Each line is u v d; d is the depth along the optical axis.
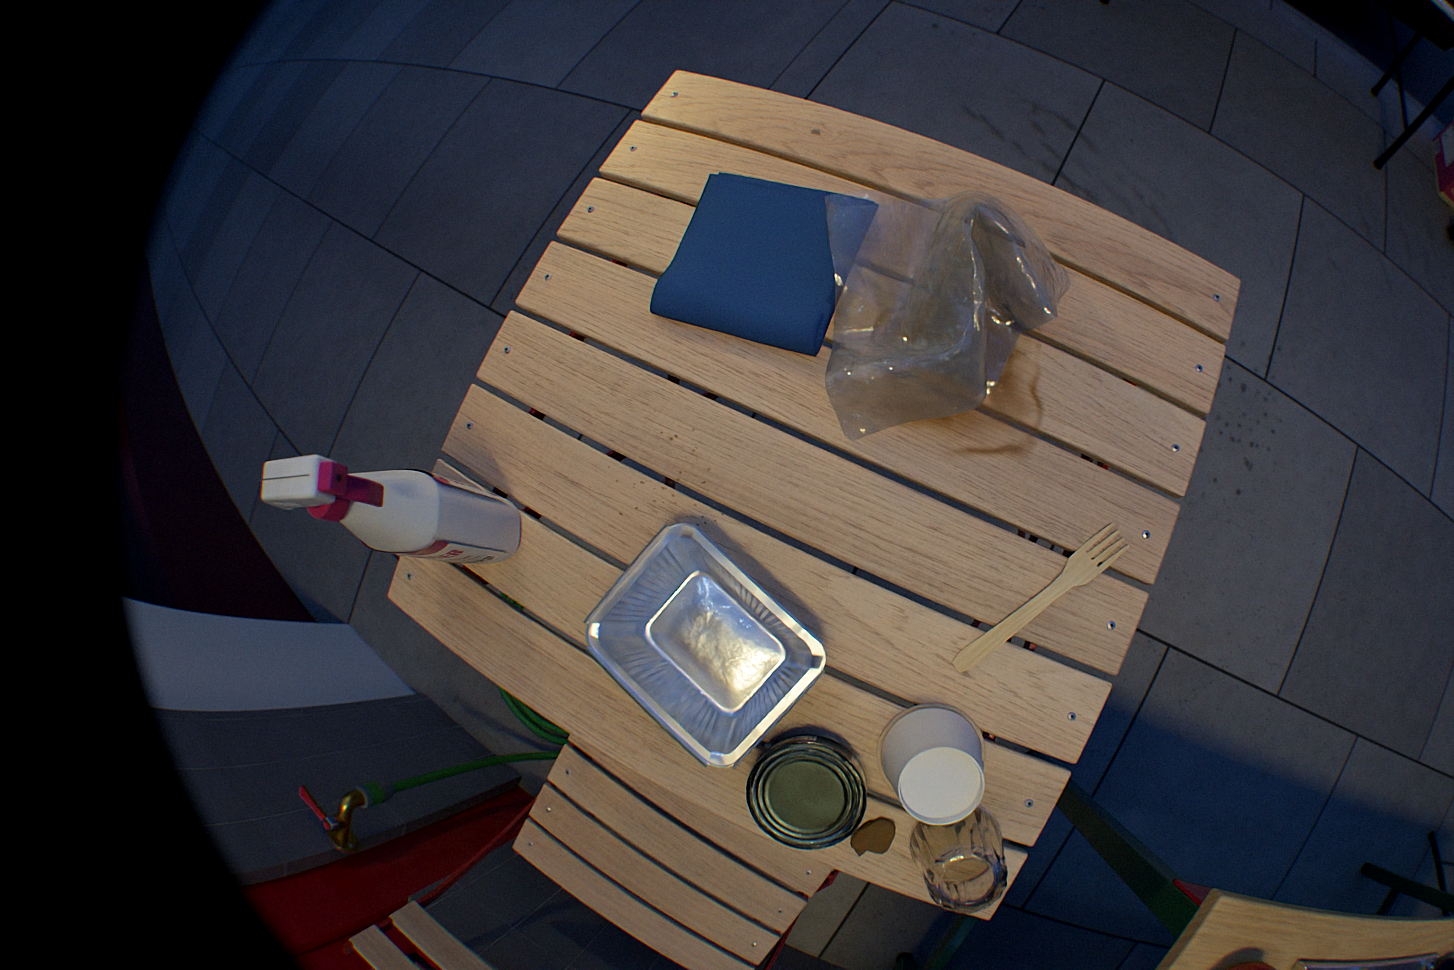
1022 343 0.531
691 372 0.527
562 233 0.555
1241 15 1.524
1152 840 1.100
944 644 0.487
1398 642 1.162
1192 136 1.402
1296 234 1.353
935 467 0.512
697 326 0.534
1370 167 1.413
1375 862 1.048
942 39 1.453
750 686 0.479
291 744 0.619
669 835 0.699
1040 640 0.487
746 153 0.568
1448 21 1.176
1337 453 1.248
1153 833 1.103
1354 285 1.330
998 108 1.405
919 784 0.389
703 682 0.479
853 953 1.059
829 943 1.064
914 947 1.062
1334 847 1.069
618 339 0.533
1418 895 0.769
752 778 0.438
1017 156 1.377
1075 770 1.134
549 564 0.497
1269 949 0.353
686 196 0.560
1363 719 1.131
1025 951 1.055
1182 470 0.511
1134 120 1.406
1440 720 1.115
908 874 0.451
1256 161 1.394
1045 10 1.485
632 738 0.471
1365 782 1.099
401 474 0.366
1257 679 1.160
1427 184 1.418
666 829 0.700
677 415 0.520
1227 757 1.130
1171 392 0.524
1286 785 1.111
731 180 0.553
